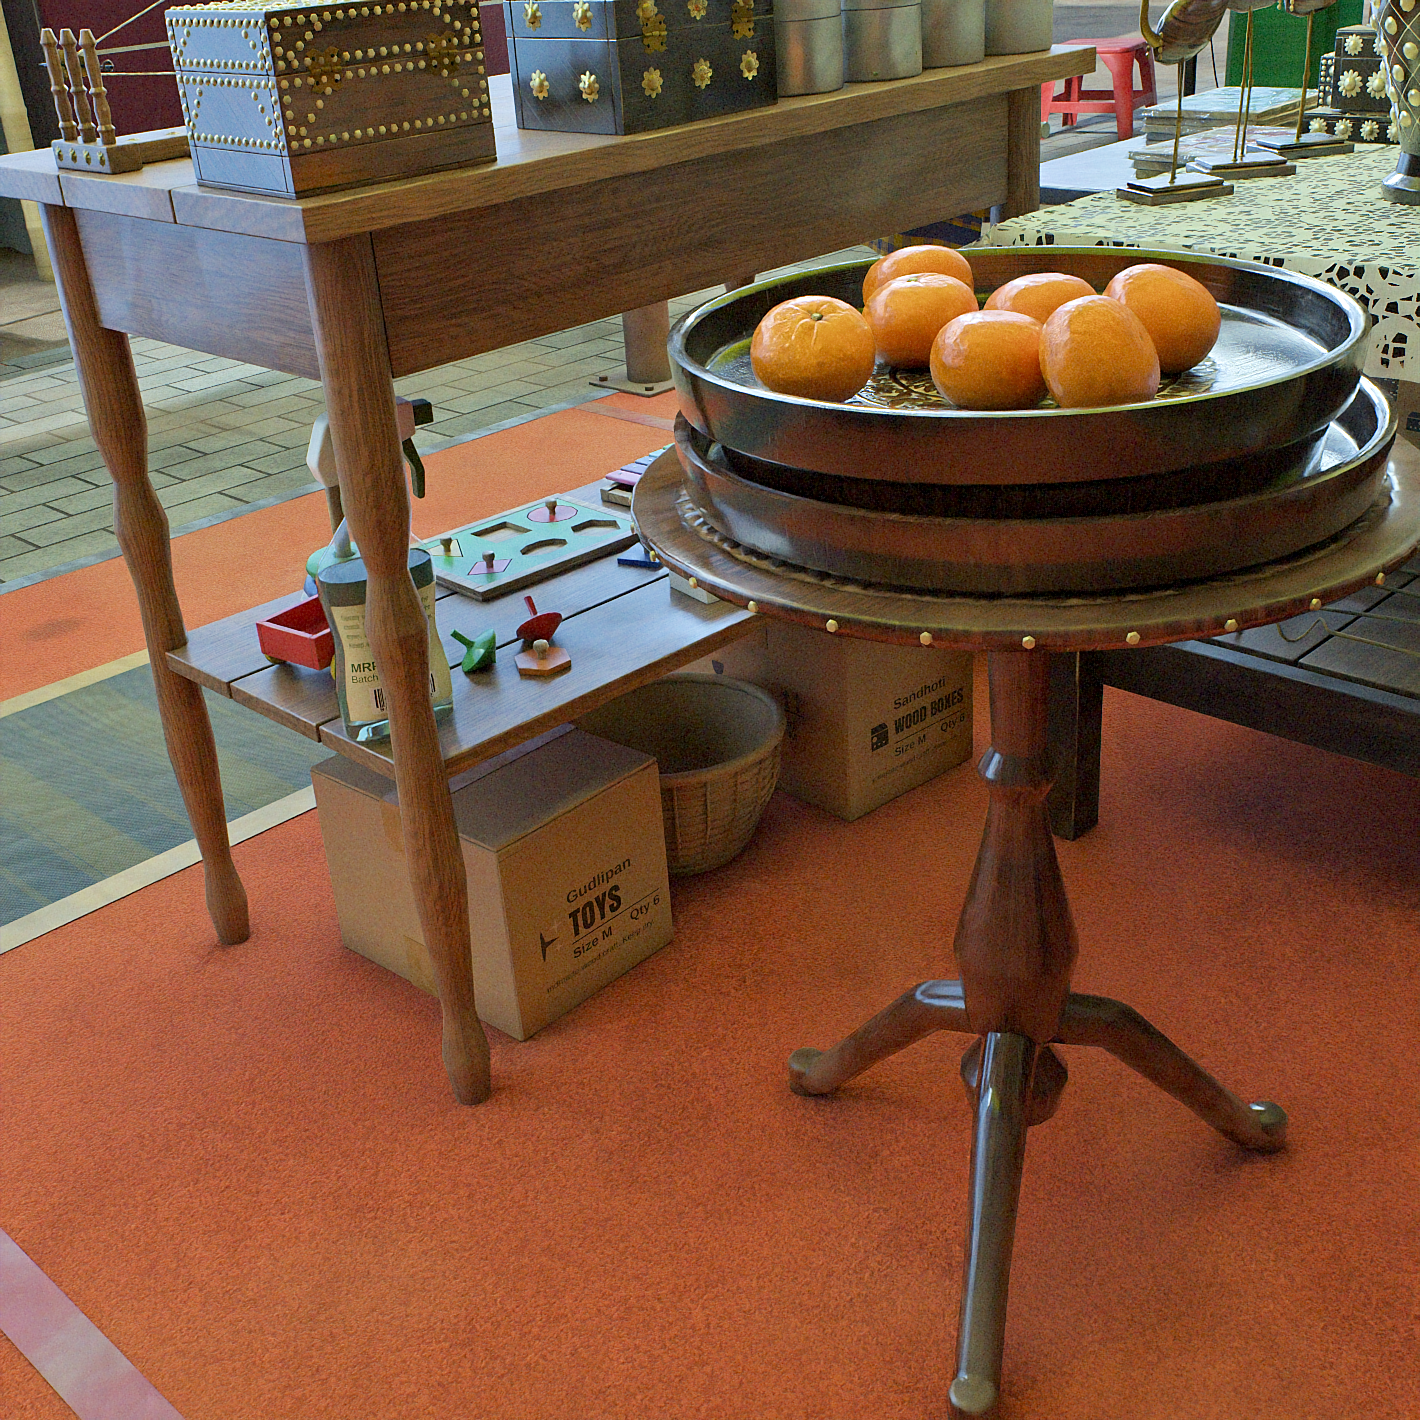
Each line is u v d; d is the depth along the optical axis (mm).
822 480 903
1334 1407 1108
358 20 1072
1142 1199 1289
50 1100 1484
